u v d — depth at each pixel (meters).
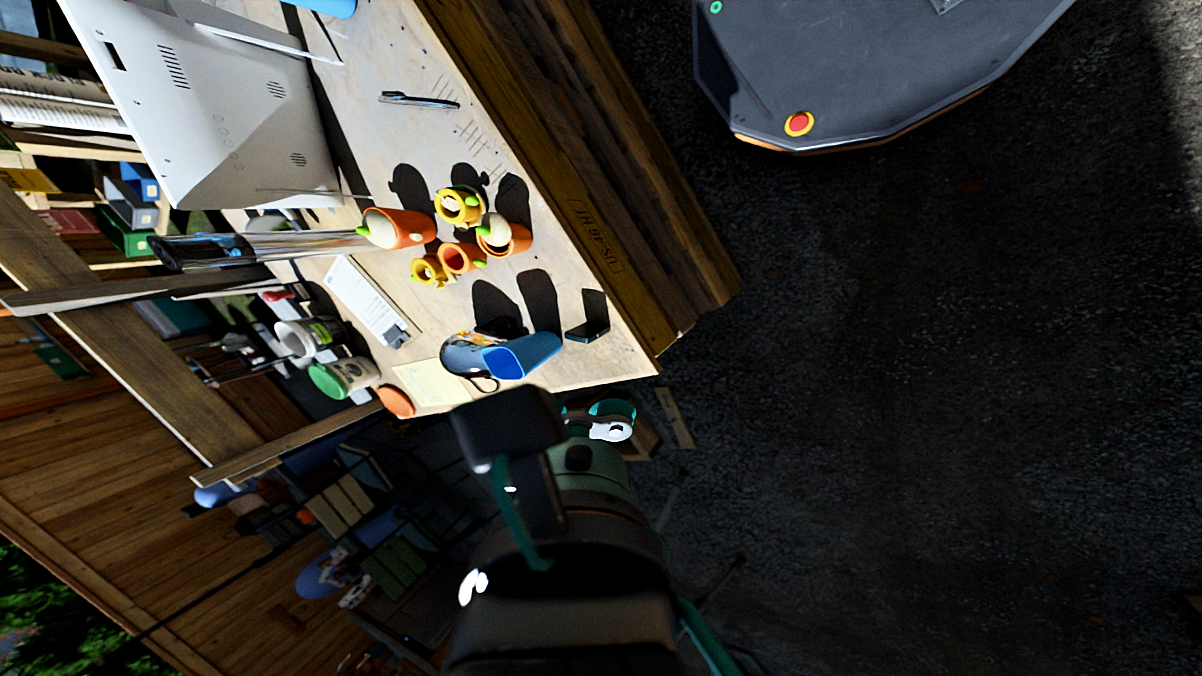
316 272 0.749
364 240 0.551
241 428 0.798
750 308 1.138
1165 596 1.016
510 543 0.110
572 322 0.497
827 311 1.041
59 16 2.115
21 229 0.676
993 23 0.515
